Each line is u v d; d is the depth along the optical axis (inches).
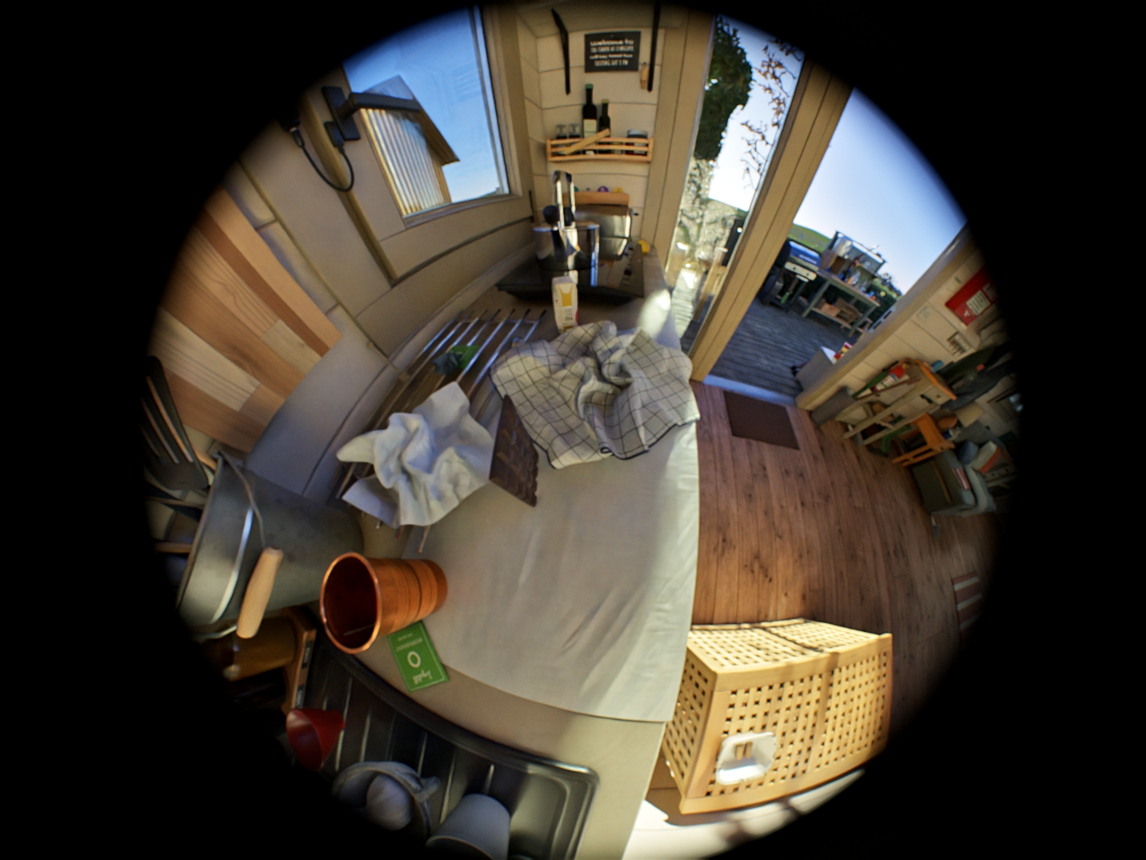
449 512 8.62
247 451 3.89
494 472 4.78
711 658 16.85
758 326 81.78
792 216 18.17
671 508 8.63
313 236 4.38
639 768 3.02
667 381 12.44
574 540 8.10
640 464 9.76
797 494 40.37
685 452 10.00
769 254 25.29
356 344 9.41
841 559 30.01
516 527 8.37
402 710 3.66
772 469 44.46
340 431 9.46
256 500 2.99
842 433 49.18
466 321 16.51
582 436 10.38
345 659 4.23
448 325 16.08
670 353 13.00
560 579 7.30
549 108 13.87
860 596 23.95
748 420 52.23
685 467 9.60
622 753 3.46
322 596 3.30
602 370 11.49
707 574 33.91
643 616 6.45
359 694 3.61
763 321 85.39
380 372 11.85
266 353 4.21
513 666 5.45
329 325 6.89
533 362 11.77
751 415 53.14
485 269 19.05
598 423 9.45
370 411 11.53
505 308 18.07
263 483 3.60
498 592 6.97
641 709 4.46
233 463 2.49
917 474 33.69
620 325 15.83
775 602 28.72
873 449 43.21
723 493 42.32
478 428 9.58
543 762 3.18
